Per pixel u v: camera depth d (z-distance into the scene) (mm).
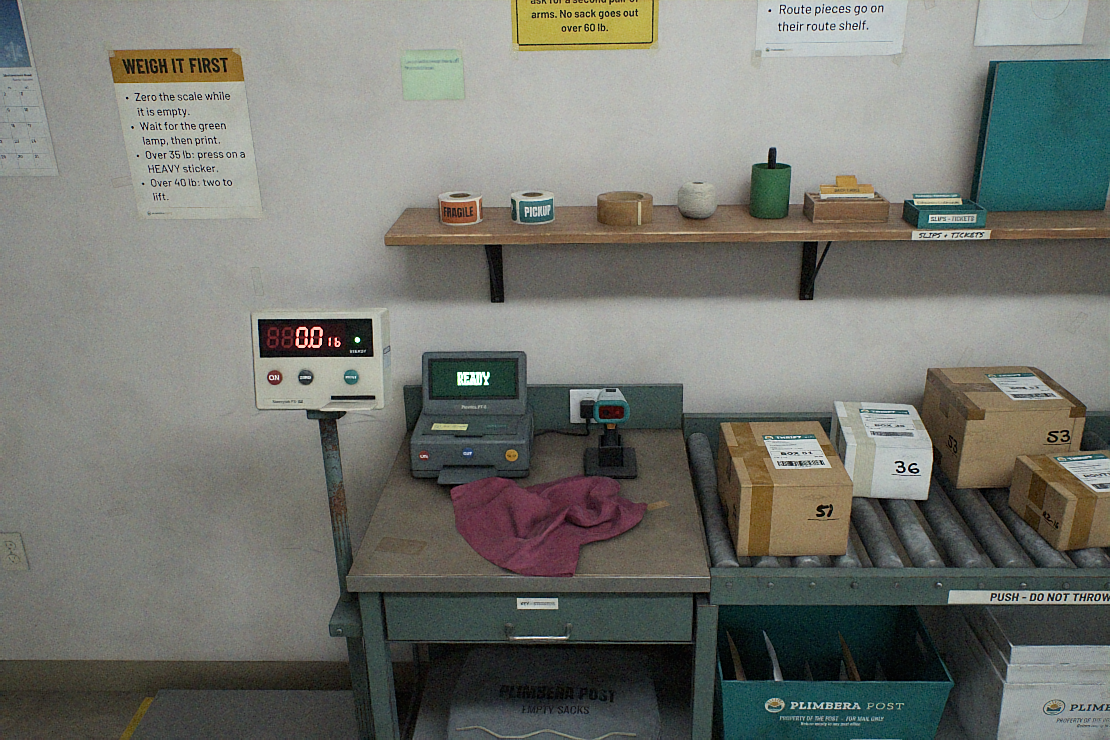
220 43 2011
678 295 2194
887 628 2308
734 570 1747
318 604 2549
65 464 2408
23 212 2162
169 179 2123
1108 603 1730
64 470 2414
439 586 1735
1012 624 2285
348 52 2011
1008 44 1966
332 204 2136
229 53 2017
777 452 1825
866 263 2153
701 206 1958
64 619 2591
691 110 2037
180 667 2636
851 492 1713
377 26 1990
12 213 2164
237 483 2415
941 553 2436
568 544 1797
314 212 2144
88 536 2487
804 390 2275
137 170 2117
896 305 2189
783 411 2298
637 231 1900
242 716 2449
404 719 2550
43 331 2272
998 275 2156
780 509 1727
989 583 1721
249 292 2220
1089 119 1925
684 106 2034
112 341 2276
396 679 2631
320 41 2004
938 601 1739
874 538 1821
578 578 1720
